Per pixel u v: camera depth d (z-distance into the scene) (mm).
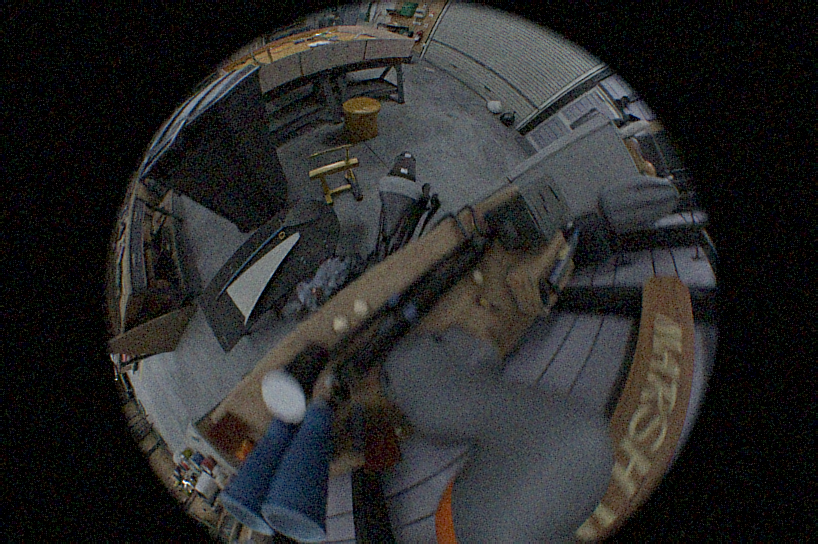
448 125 1500
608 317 358
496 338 497
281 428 268
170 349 630
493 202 482
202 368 877
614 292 313
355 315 388
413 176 721
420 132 1409
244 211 771
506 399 153
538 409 116
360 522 189
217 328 749
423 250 424
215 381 933
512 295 509
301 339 355
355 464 392
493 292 486
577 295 467
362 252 1336
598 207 458
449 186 1517
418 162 1421
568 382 339
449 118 1502
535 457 77
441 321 444
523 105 1326
